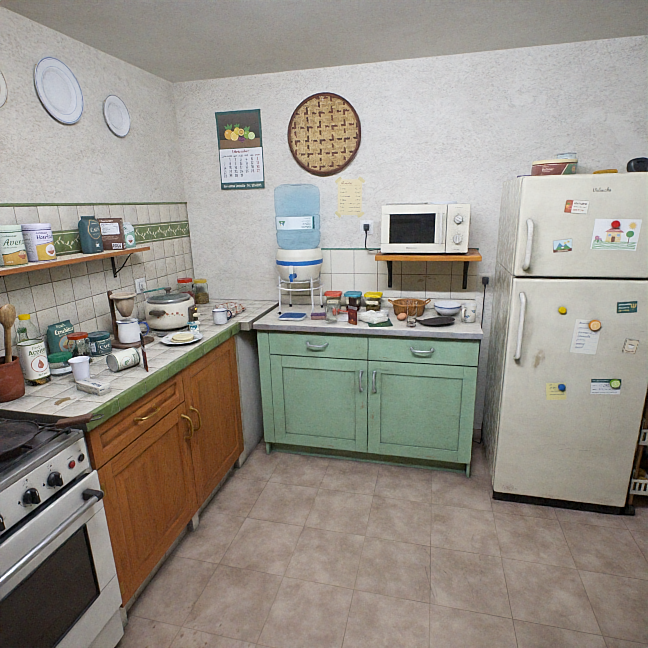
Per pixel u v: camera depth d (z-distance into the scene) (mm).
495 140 2399
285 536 2083
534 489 2185
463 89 2369
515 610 1679
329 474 2550
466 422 2376
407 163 2538
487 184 2468
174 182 2802
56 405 1458
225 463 2381
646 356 1895
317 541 2047
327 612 1691
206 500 2303
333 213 2719
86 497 1329
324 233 2766
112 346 2036
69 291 2013
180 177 2865
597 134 2280
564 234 1842
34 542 1173
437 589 1778
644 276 1815
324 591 1782
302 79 2550
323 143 2611
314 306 2852
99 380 1661
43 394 1548
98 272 2185
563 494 2156
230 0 1655
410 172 2547
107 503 1500
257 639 1593
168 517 1868
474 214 2527
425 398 2403
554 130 2321
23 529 1139
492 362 2472
